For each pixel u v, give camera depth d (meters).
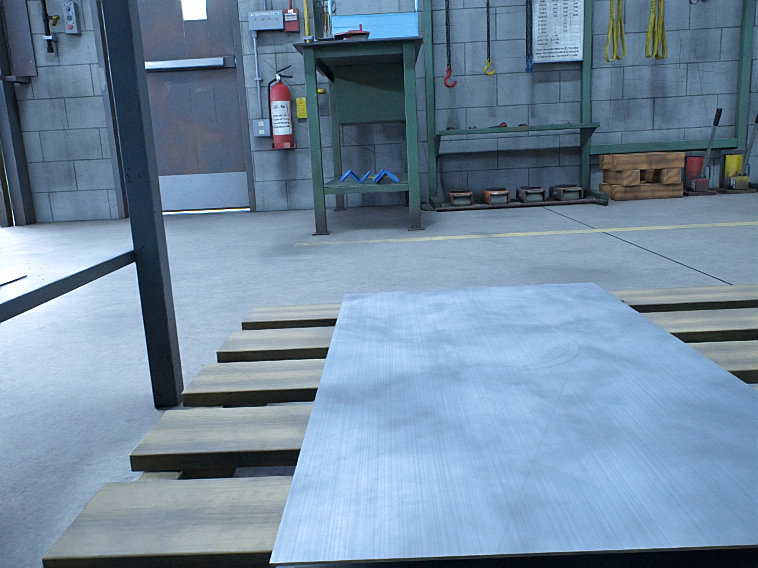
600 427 0.462
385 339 0.699
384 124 4.244
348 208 4.292
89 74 4.216
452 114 4.221
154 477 0.589
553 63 4.142
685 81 4.149
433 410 0.507
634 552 0.355
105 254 0.964
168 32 4.298
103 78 4.216
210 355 1.306
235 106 4.389
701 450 0.422
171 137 4.441
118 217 4.409
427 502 0.378
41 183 4.372
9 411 1.065
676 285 1.688
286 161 4.307
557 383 0.549
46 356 1.357
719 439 0.435
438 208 3.775
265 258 2.457
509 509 0.366
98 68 4.207
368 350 0.664
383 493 0.390
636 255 2.127
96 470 0.846
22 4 4.115
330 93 4.046
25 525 0.726
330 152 4.289
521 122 4.223
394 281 1.921
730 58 4.114
